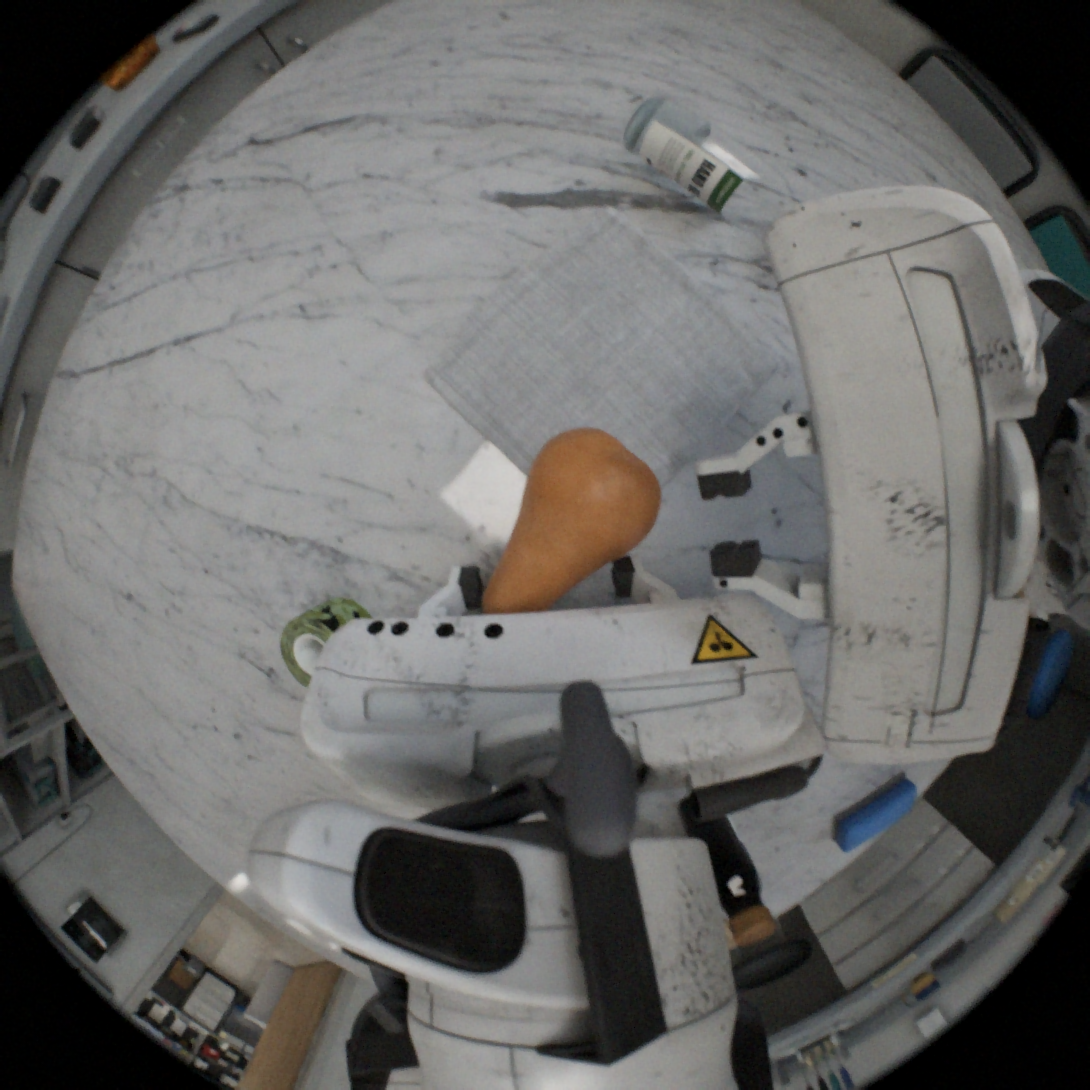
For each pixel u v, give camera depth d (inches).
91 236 8.15
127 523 10.50
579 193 9.03
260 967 64.74
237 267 9.31
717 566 5.48
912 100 6.74
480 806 3.24
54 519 10.62
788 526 10.12
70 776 36.07
